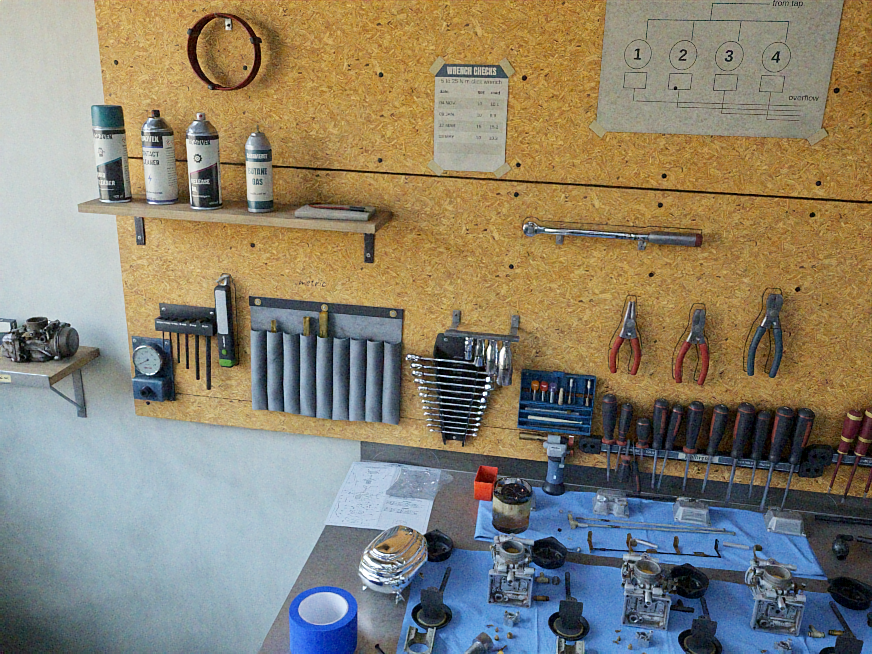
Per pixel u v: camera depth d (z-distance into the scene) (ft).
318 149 5.491
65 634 7.550
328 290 5.819
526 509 5.338
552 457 5.821
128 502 6.912
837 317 5.260
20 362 6.095
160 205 5.447
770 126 4.949
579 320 5.568
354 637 4.264
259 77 5.400
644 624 4.538
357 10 5.150
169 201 5.490
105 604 7.340
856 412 5.336
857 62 4.758
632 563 4.693
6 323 6.350
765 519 5.638
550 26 4.984
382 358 5.882
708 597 4.830
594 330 5.573
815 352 5.359
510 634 4.445
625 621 4.541
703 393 5.586
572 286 5.498
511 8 4.988
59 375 5.961
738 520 5.650
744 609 4.735
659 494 5.949
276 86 5.400
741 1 4.754
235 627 7.163
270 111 5.462
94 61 5.683
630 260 5.372
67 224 6.140
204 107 5.533
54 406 6.716
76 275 6.272
